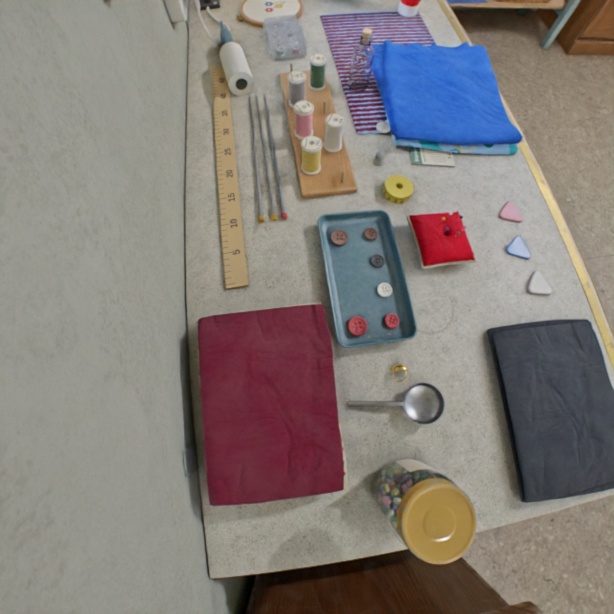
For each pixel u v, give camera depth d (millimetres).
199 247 442
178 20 476
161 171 381
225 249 435
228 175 472
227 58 503
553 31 1598
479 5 1480
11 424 131
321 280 427
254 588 426
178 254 418
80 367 189
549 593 908
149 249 323
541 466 336
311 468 311
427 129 467
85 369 193
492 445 363
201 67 559
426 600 345
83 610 149
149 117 354
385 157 488
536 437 346
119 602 178
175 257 404
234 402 332
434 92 512
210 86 542
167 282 366
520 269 431
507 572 932
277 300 419
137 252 294
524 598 907
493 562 943
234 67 491
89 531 167
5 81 146
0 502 118
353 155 489
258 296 421
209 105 526
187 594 270
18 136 154
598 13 1454
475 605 319
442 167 483
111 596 172
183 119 507
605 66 1667
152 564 225
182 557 277
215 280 428
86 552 161
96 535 172
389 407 379
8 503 122
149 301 309
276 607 376
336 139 454
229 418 327
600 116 1532
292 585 423
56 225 181
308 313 361
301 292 422
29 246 157
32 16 167
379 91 527
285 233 447
